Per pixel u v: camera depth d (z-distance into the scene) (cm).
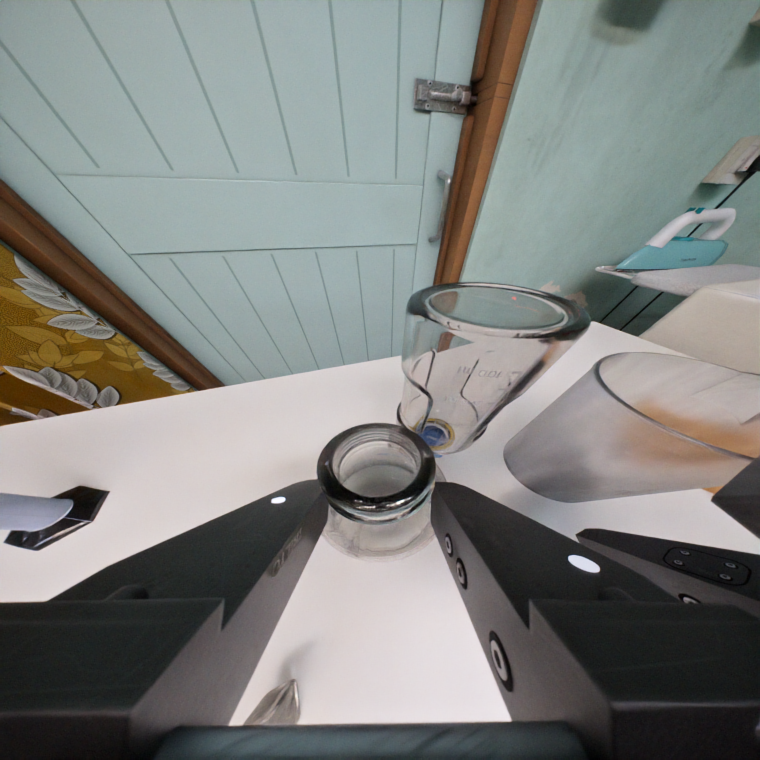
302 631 15.0
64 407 39.3
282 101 32.4
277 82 31.1
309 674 13.7
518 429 28.5
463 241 51.2
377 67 32.4
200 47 27.6
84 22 24.6
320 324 65.3
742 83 40.8
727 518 20.7
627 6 30.1
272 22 27.6
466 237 50.6
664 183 52.5
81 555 18.1
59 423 28.6
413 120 37.6
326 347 73.2
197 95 30.1
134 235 39.1
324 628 15.1
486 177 42.3
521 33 30.0
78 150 31.0
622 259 69.2
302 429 28.2
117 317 43.8
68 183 32.8
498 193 44.2
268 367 73.1
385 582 17.0
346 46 30.3
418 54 32.5
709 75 38.5
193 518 20.3
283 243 46.3
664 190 54.0
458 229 49.8
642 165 47.7
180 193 36.7
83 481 22.8
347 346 75.5
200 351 61.0
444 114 37.8
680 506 21.5
